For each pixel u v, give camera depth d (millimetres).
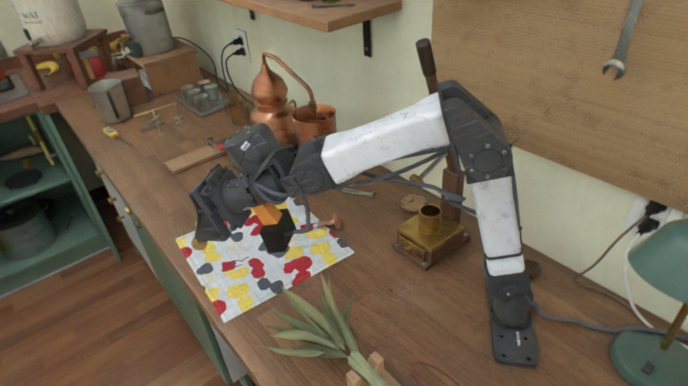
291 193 671
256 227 1105
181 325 2016
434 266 952
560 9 702
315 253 1013
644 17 619
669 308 790
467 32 853
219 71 1961
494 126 607
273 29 1452
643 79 652
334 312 776
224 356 1509
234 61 1793
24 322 2106
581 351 765
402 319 848
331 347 724
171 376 1810
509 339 783
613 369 734
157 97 1848
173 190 1272
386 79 1122
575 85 733
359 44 1148
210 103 1749
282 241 742
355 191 1194
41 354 1950
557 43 728
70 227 2449
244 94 1800
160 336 1976
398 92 1108
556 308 840
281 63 1092
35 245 2259
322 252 1013
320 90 1384
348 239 1044
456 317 842
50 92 1996
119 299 2175
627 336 759
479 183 628
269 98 1173
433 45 931
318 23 895
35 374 1870
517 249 700
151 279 2269
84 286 2267
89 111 1785
